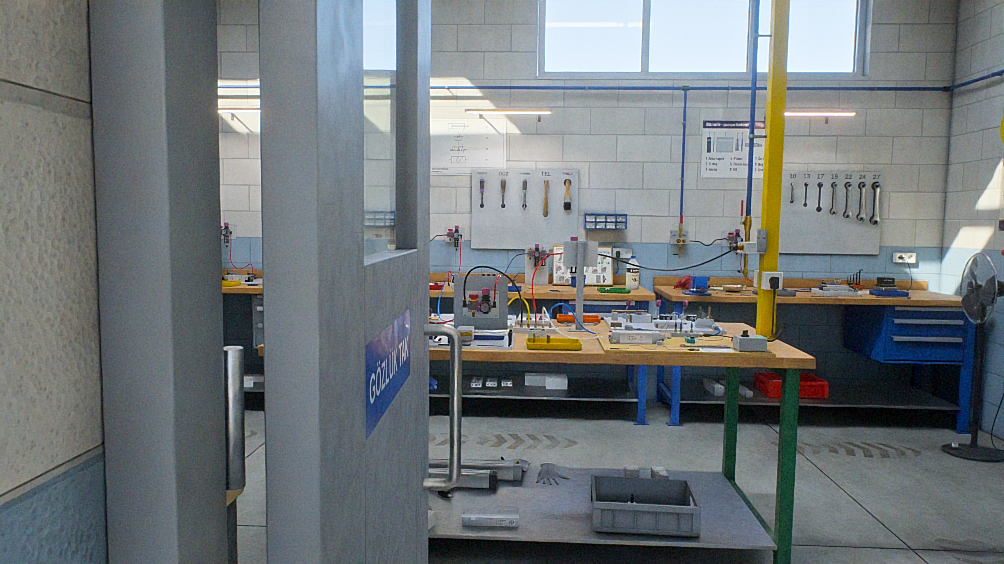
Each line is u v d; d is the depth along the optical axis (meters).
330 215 0.534
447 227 5.530
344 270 0.582
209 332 0.474
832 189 5.335
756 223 5.403
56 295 0.390
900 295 4.836
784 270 5.422
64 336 0.398
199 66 0.454
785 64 2.867
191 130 0.445
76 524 0.411
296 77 0.492
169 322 0.424
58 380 0.393
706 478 3.364
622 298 4.759
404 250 0.985
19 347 0.363
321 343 0.514
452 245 5.540
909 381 5.444
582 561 2.889
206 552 0.476
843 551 3.007
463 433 4.615
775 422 4.967
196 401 0.458
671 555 2.951
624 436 4.595
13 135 0.356
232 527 1.249
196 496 0.460
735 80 5.322
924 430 4.818
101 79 0.414
